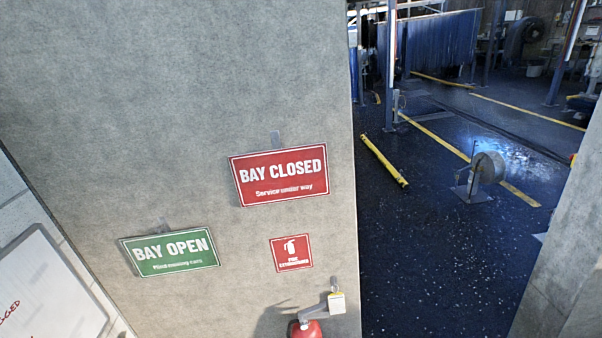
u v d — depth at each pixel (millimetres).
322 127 825
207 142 813
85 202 868
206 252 974
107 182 843
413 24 6598
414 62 7017
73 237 924
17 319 723
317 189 894
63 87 709
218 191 894
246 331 1244
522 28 8150
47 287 817
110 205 881
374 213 3375
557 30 7872
